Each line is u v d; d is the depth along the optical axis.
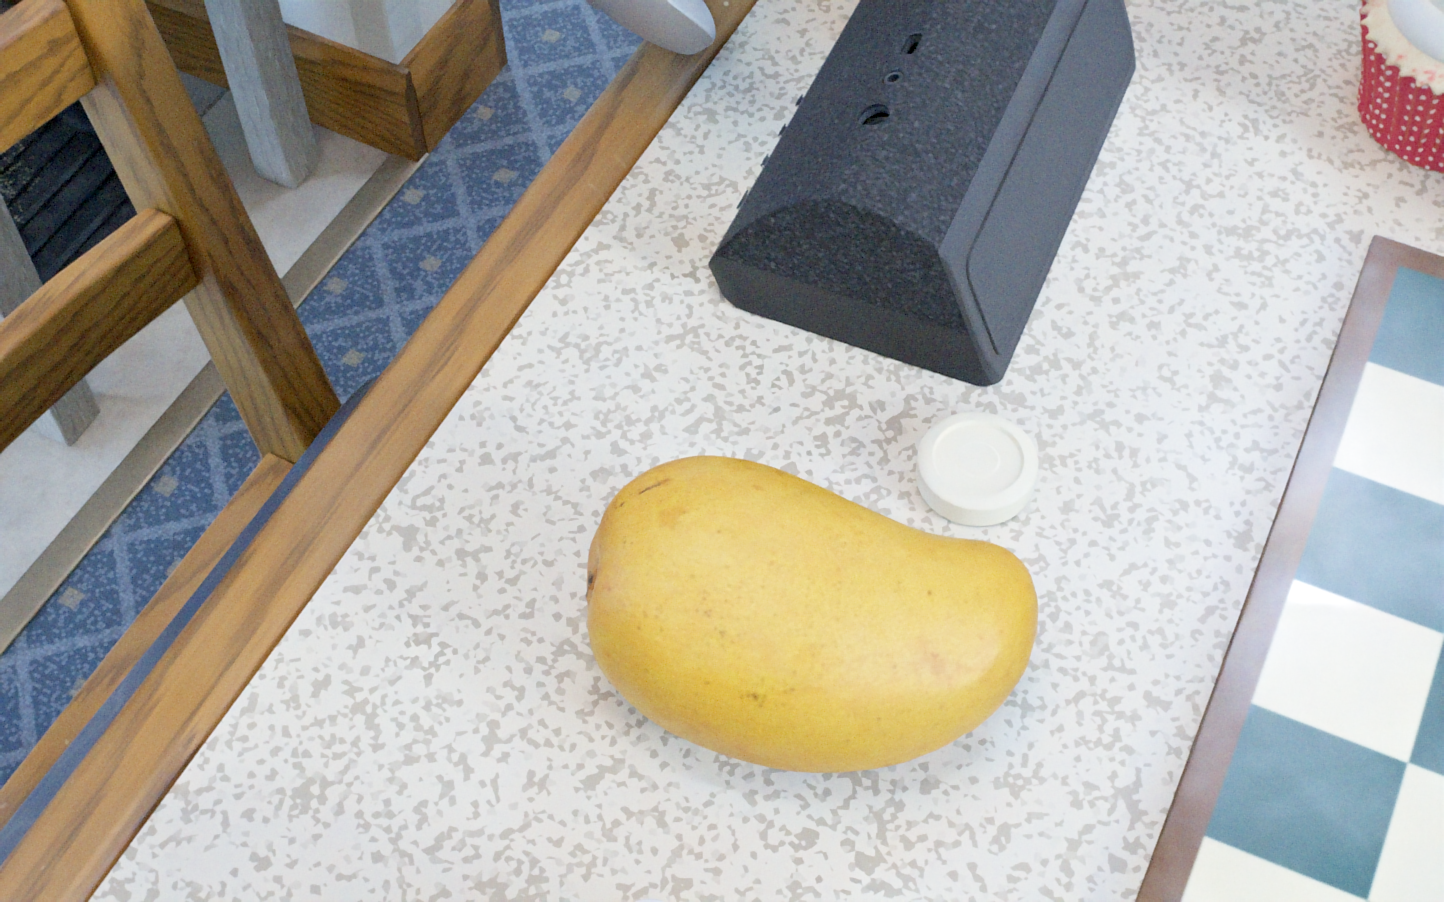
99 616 1.371
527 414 0.527
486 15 1.639
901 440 0.519
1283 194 0.570
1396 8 0.553
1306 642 0.472
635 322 0.546
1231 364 0.532
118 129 0.755
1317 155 0.580
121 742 0.468
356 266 1.567
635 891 0.443
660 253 0.561
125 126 0.750
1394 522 0.492
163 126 0.755
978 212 0.506
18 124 0.713
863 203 0.492
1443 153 0.568
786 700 0.420
